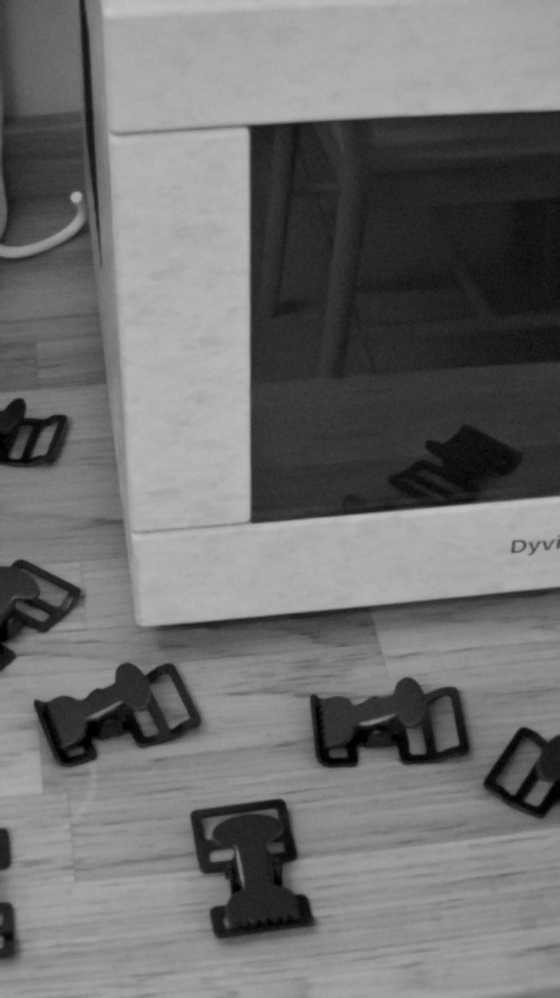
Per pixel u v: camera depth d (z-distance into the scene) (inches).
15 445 30.17
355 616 26.79
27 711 25.15
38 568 27.31
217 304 22.20
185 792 23.95
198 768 24.30
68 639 26.35
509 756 24.20
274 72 20.18
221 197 21.19
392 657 26.08
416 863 22.95
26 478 29.45
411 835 23.34
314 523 24.87
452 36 20.18
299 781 24.12
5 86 36.05
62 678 25.69
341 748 24.62
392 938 21.97
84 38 27.76
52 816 23.57
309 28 19.86
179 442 23.56
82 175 36.87
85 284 34.33
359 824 23.50
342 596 25.87
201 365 22.79
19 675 25.73
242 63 20.04
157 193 21.02
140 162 20.71
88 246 35.50
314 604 25.89
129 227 21.27
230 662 25.99
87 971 21.52
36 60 35.77
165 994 21.26
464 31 20.15
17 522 28.53
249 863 22.33
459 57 20.37
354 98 20.55
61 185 36.95
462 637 26.42
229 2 19.58
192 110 20.35
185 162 20.80
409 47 20.20
